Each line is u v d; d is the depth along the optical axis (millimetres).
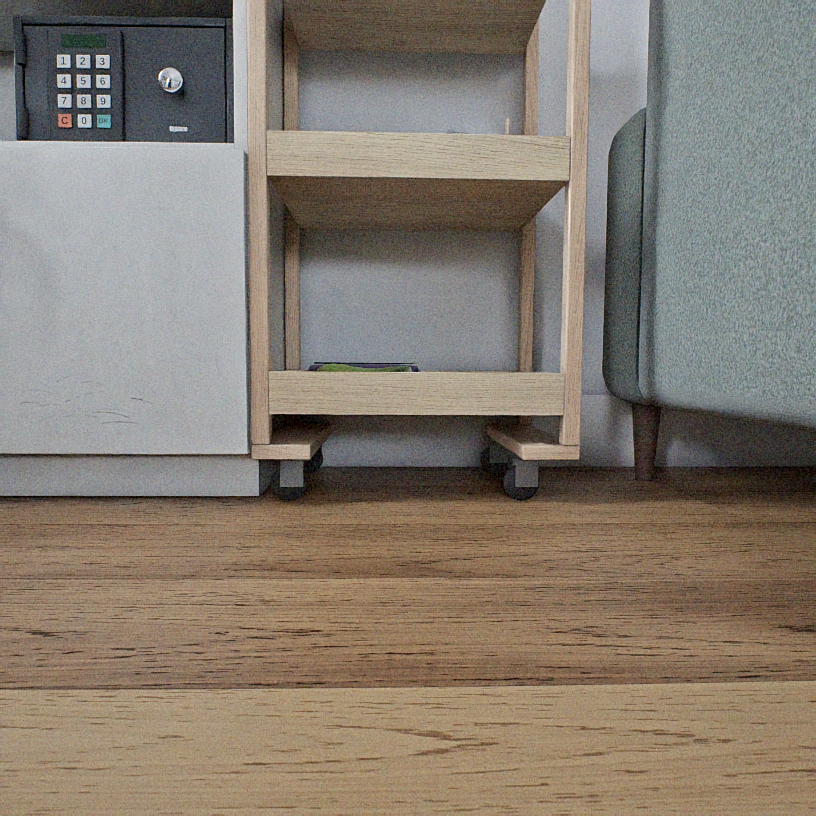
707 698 354
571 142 806
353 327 1159
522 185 833
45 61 859
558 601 501
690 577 560
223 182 787
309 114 1126
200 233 791
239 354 805
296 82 1060
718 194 685
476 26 1002
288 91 1060
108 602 491
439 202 924
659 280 842
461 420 1162
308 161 796
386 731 321
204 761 295
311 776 285
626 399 1023
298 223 1066
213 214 790
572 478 1058
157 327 799
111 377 802
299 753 302
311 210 976
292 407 821
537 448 836
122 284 793
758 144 613
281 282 1065
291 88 1060
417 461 1165
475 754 302
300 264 1147
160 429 809
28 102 863
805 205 535
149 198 785
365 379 821
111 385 802
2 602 488
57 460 872
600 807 265
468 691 361
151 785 277
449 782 281
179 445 812
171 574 559
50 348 796
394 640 428
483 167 804
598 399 1168
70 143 796
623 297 964
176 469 879
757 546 659
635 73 1140
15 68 857
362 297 1156
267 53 795
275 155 794
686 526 741
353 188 854
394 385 823
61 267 788
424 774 287
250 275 805
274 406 820
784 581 550
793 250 550
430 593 518
